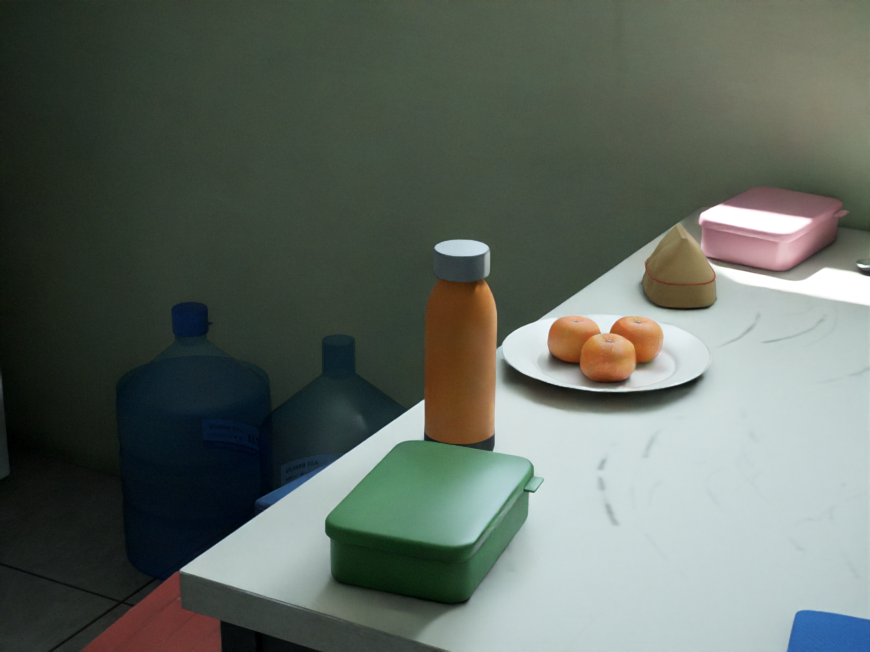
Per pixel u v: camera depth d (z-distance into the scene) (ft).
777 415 6.023
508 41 8.750
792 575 4.944
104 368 10.868
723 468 5.614
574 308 7.040
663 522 5.251
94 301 10.730
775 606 4.777
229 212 9.983
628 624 4.681
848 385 6.284
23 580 9.811
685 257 7.040
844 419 5.994
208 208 10.050
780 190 7.999
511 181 8.997
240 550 5.066
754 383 6.297
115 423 10.972
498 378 6.328
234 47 9.599
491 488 5.028
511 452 5.721
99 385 10.937
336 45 9.265
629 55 8.449
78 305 10.808
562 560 5.020
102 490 10.905
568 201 8.868
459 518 4.847
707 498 5.407
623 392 6.210
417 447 5.294
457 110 9.023
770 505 5.364
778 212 7.666
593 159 8.723
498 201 9.073
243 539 5.131
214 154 9.904
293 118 9.553
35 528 10.411
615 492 5.443
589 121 8.667
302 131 9.551
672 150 8.494
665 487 5.479
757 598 4.818
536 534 5.172
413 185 9.303
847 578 4.929
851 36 7.881
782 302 7.122
